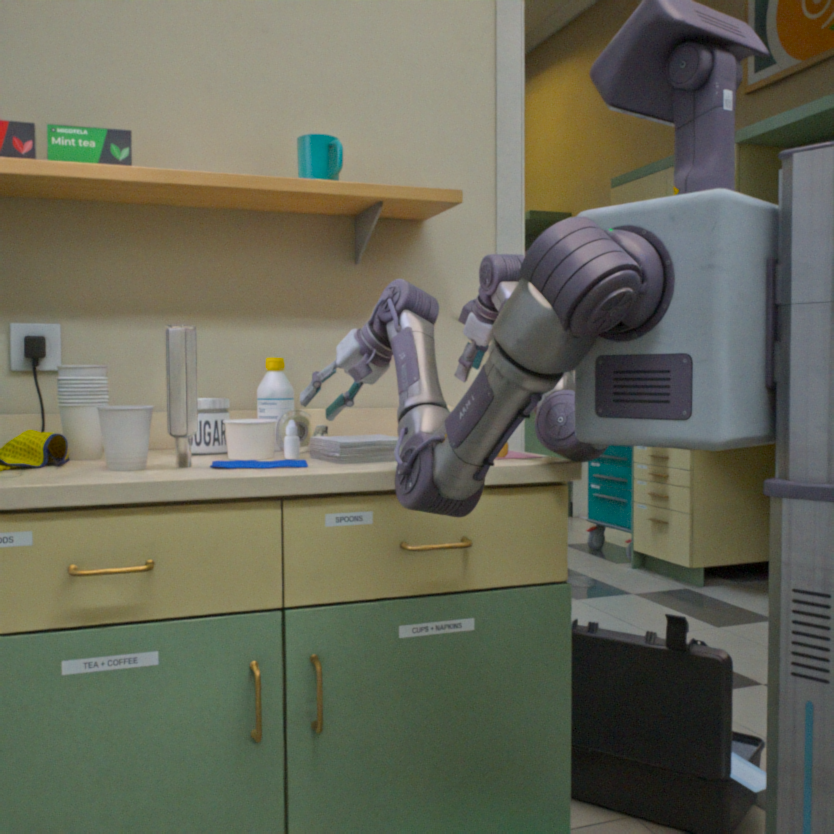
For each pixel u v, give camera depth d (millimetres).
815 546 903
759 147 4340
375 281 1806
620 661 2014
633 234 941
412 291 1291
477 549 1337
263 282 1729
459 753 1341
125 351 1647
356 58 1774
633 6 5662
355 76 1775
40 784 1140
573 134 6400
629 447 4902
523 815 1383
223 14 1682
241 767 1229
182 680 1196
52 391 1607
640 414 968
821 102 3789
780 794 938
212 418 1528
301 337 1759
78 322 1618
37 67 1576
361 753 1288
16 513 1121
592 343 949
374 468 1293
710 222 903
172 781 1197
